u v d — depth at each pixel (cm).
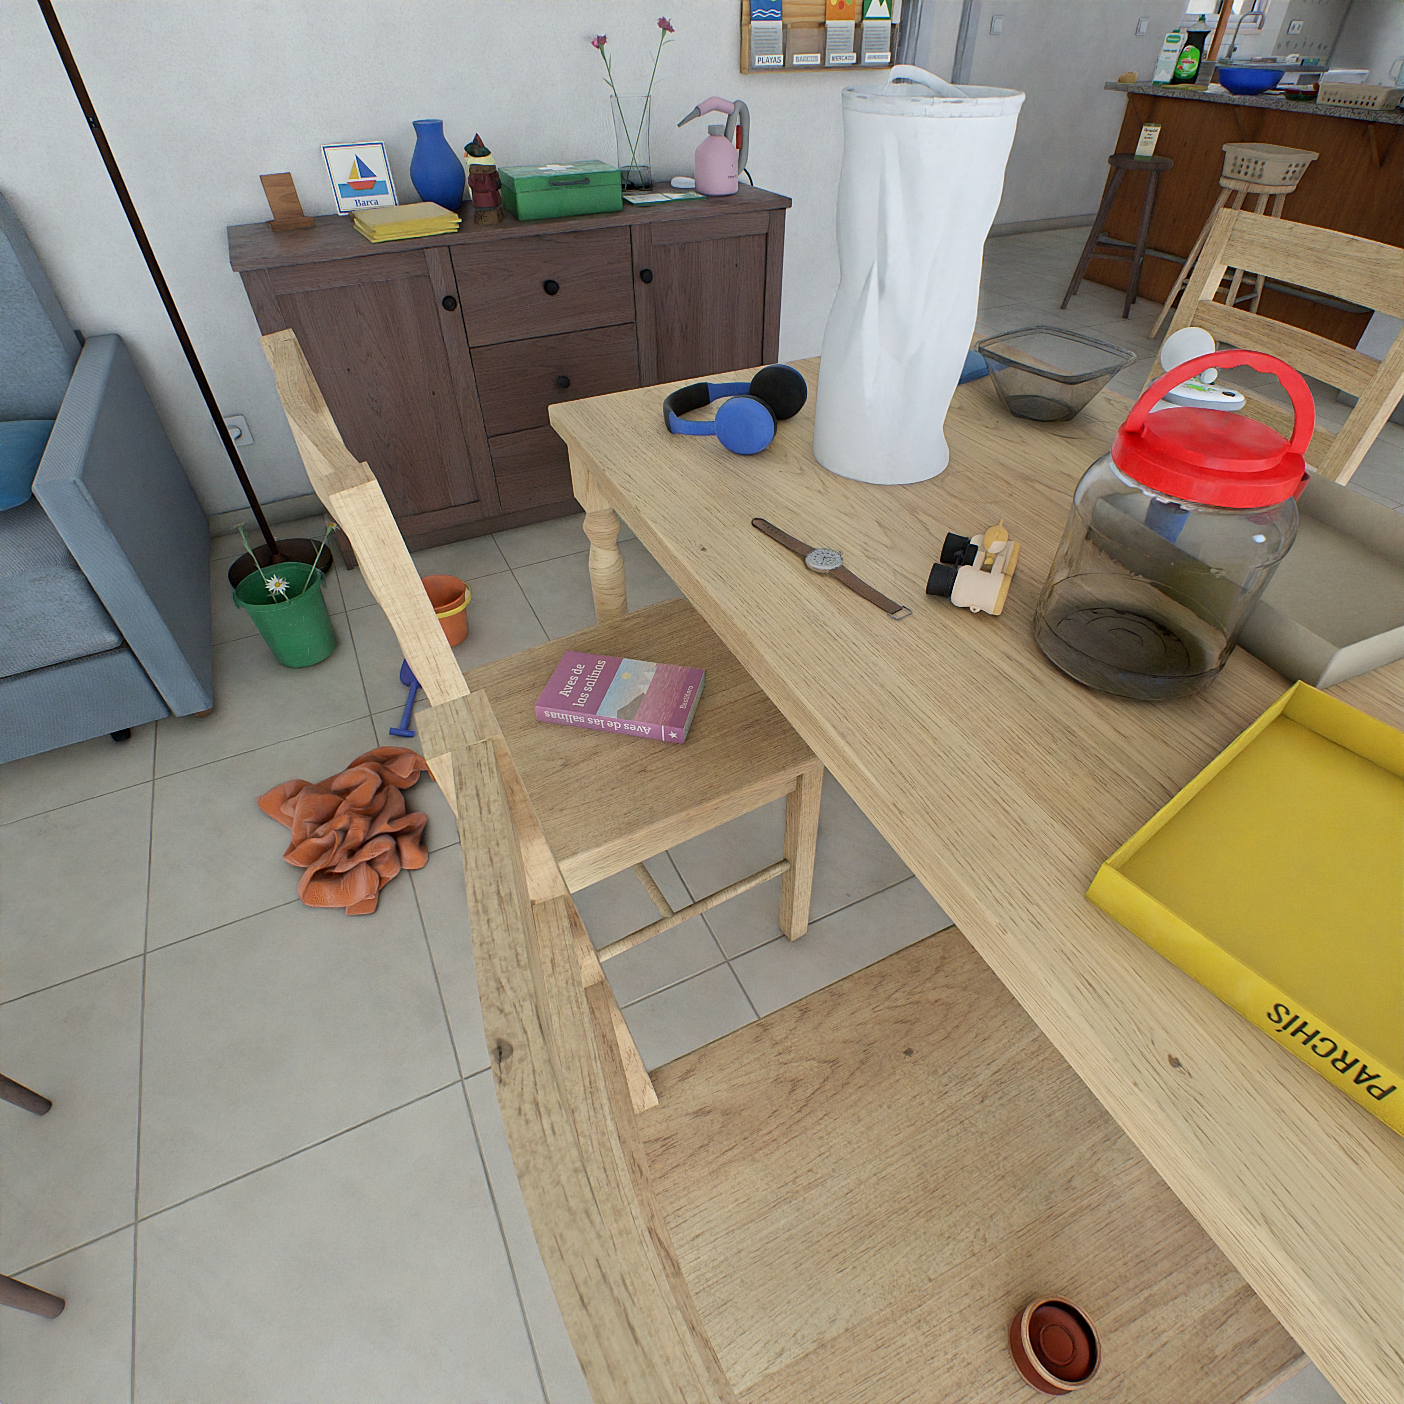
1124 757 61.3
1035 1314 56.4
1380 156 303.0
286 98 181.4
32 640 146.0
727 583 79.7
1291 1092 42.4
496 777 33.5
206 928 135.5
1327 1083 42.7
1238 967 44.4
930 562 82.4
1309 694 62.0
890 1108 70.0
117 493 152.3
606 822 94.6
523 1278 97.9
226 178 185.6
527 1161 22.4
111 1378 90.0
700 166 205.8
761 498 93.0
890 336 85.5
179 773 162.9
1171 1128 41.3
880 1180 65.7
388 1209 103.6
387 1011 124.3
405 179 201.7
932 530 87.3
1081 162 518.0
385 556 57.5
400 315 185.8
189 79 172.0
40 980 128.1
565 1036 38.6
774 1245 62.3
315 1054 119.2
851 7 220.0
